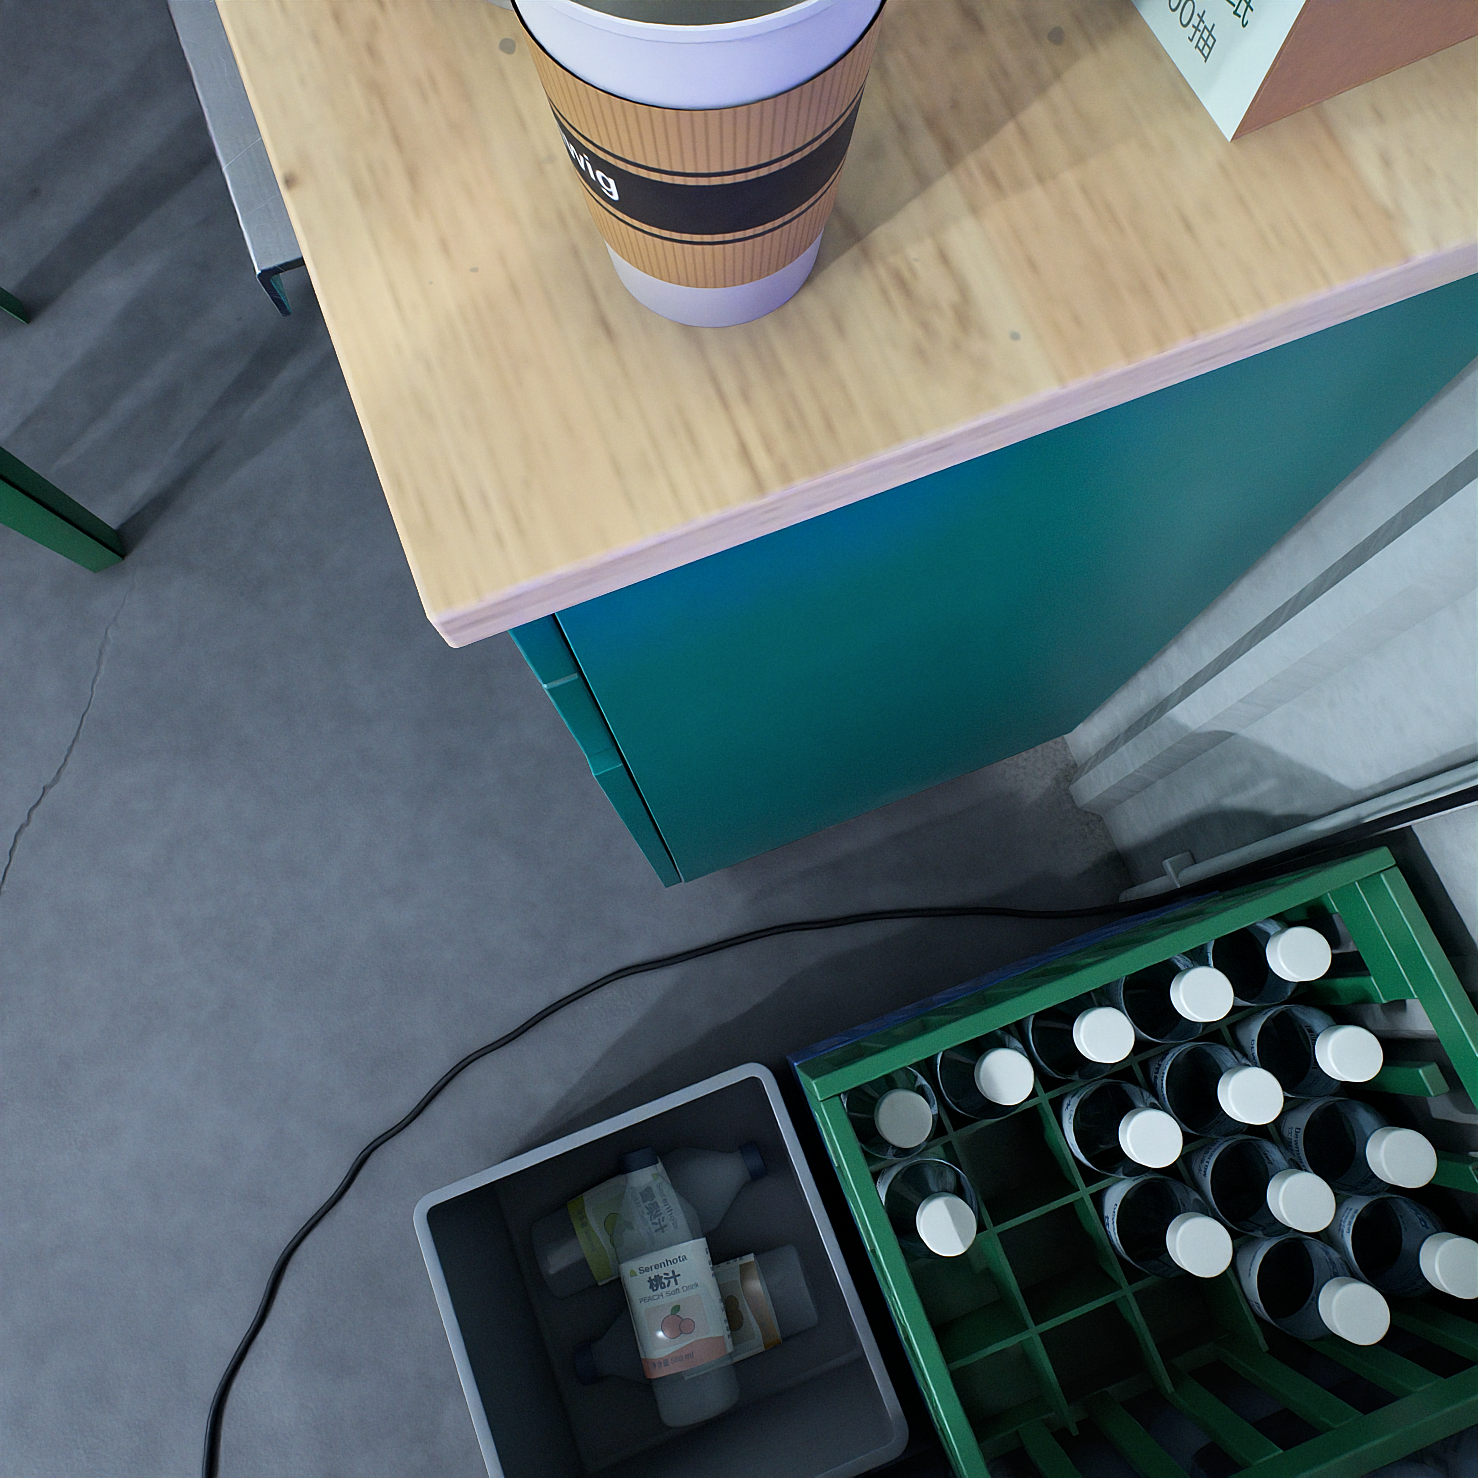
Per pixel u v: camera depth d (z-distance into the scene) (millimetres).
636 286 311
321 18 345
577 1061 1062
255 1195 1037
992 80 336
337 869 1108
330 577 1182
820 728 642
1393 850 673
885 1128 650
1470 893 620
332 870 1108
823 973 1078
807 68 226
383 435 311
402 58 341
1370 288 325
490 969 1083
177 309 1262
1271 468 499
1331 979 720
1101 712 1018
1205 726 807
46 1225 1033
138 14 1360
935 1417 734
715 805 736
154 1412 995
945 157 330
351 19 345
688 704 500
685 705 499
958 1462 569
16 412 1233
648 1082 1056
